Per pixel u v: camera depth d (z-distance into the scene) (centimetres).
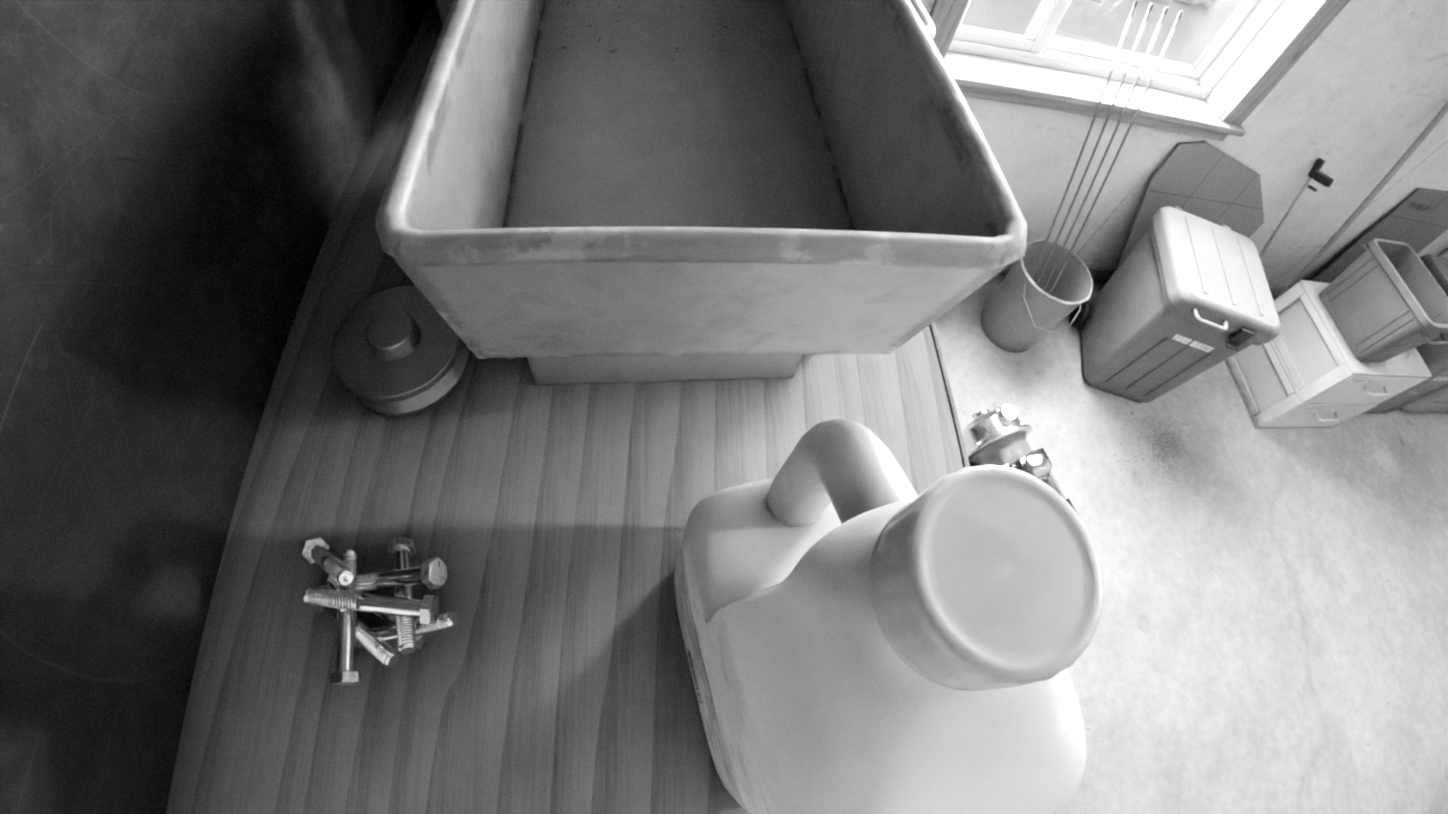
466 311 22.9
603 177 35.0
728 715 19.6
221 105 30.0
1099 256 225.9
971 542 11.8
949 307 24.2
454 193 23.3
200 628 29.3
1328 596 176.2
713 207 34.3
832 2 35.4
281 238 37.6
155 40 24.4
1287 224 203.4
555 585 32.7
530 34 39.3
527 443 36.7
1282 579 178.8
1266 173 181.1
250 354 34.7
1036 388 210.3
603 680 30.5
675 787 28.2
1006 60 161.8
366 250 43.2
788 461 21.7
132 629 24.3
